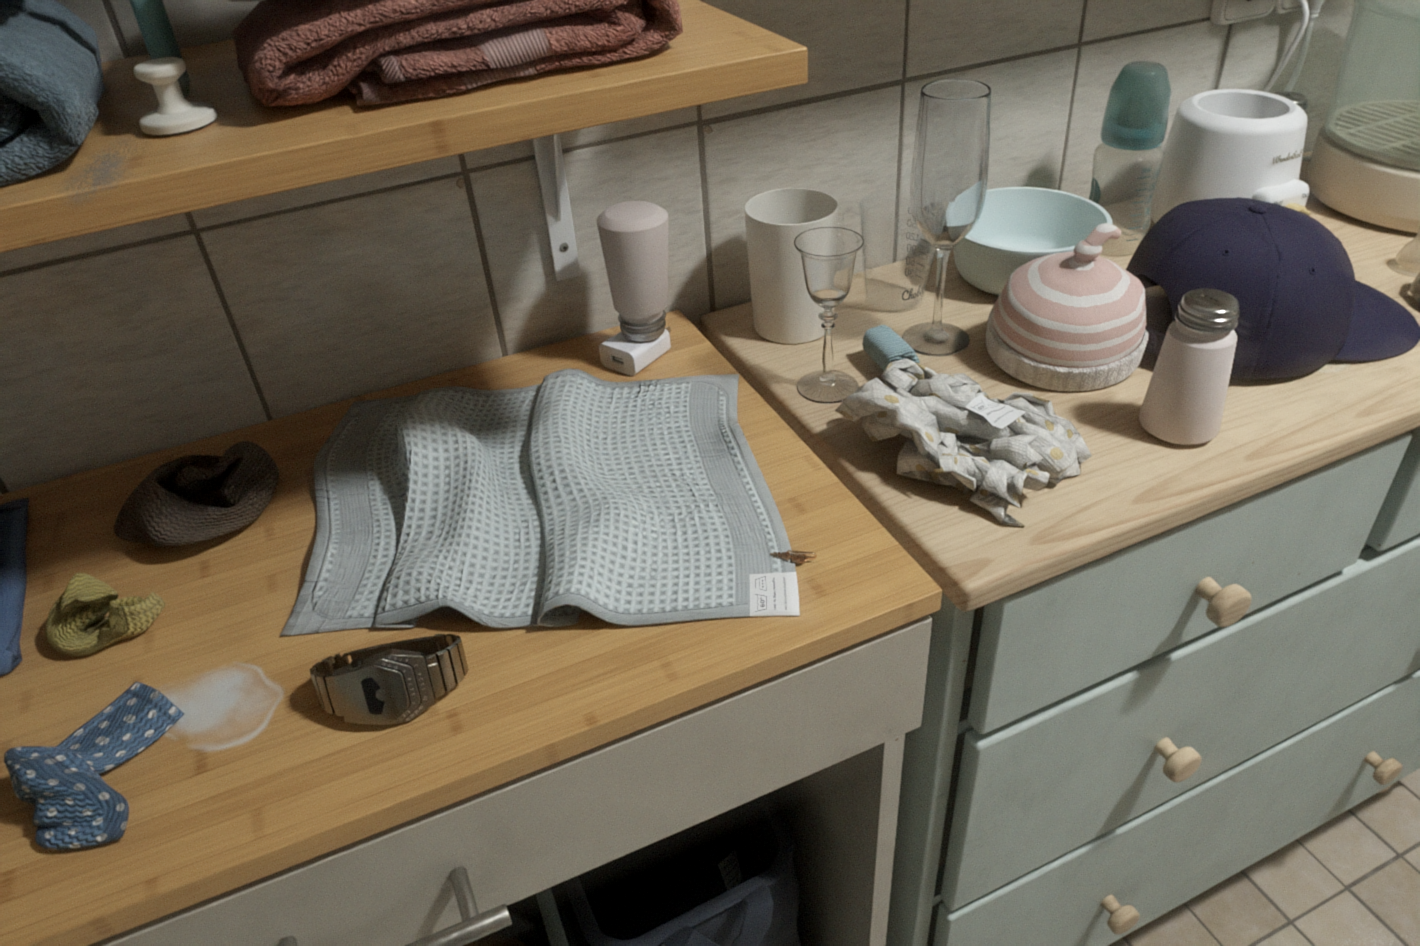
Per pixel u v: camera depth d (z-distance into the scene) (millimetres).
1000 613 662
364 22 482
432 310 827
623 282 791
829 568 631
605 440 754
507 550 655
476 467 695
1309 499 756
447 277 817
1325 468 744
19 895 480
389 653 539
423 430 714
